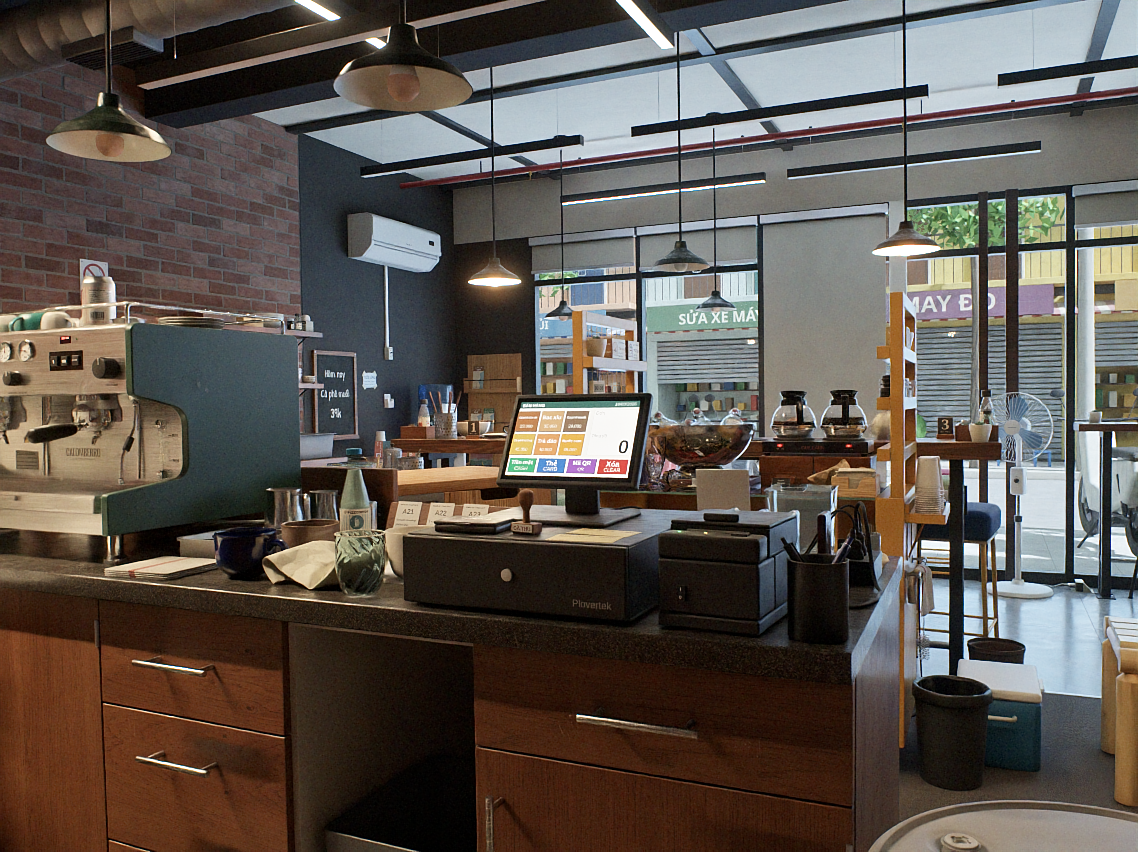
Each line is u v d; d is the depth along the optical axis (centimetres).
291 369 220.6
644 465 336.9
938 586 588.4
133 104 476.5
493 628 129.9
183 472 191.8
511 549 130.3
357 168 647.7
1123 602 533.2
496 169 697.1
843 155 630.9
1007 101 548.4
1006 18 426.7
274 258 572.6
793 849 115.4
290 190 585.7
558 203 723.3
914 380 320.8
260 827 153.3
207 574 166.5
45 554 191.4
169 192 498.6
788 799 115.5
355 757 165.6
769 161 652.5
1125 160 560.1
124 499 177.6
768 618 120.0
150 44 341.8
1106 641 309.6
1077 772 294.0
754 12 361.8
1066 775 291.8
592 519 145.5
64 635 172.6
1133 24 433.8
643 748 123.6
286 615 145.9
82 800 172.3
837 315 633.4
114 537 180.0
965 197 599.4
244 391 206.6
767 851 116.9
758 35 445.2
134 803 166.2
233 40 441.2
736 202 663.6
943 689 300.1
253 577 163.1
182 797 160.9
